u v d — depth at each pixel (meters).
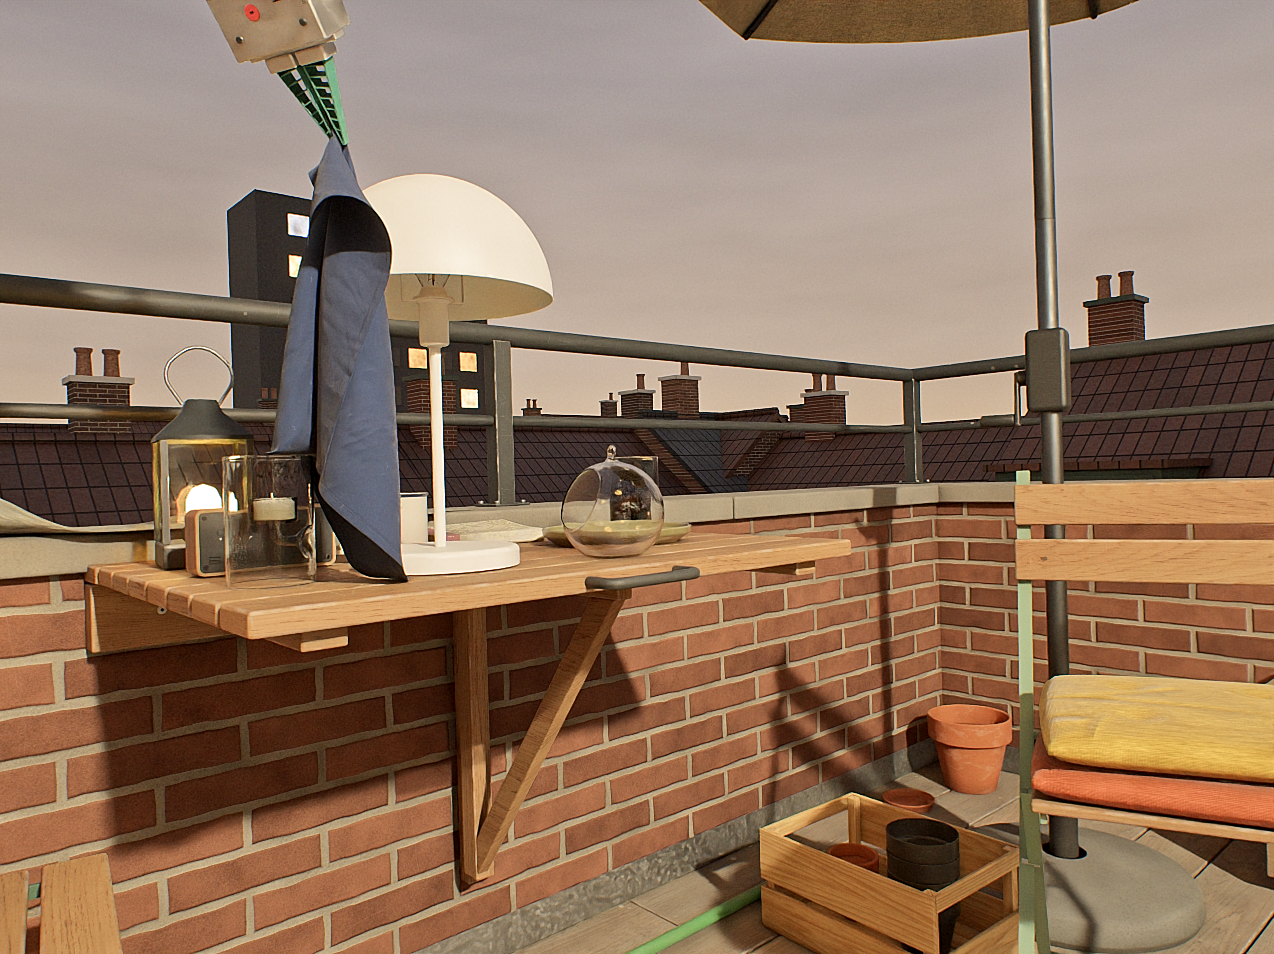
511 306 1.069
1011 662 2.378
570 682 1.219
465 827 1.438
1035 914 1.255
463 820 1.443
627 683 1.747
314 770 1.332
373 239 0.804
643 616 1.778
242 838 1.262
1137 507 1.255
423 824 1.449
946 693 2.523
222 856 1.244
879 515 2.340
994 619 2.411
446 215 0.853
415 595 0.759
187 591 0.807
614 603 1.148
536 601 1.606
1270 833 0.864
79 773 1.132
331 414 0.790
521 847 1.575
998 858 1.462
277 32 0.749
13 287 1.223
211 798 1.236
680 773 1.838
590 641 1.183
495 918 1.536
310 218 0.767
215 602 0.733
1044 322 1.699
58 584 1.121
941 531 2.522
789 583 2.086
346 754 1.366
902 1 2.416
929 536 2.503
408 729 1.435
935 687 2.509
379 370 0.801
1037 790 0.993
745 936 1.584
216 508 0.939
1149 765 0.906
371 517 0.779
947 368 2.664
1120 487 1.264
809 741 2.125
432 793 1.461
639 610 1.772
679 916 1.664
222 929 1.242
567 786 1.645
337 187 0.764
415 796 1.441
